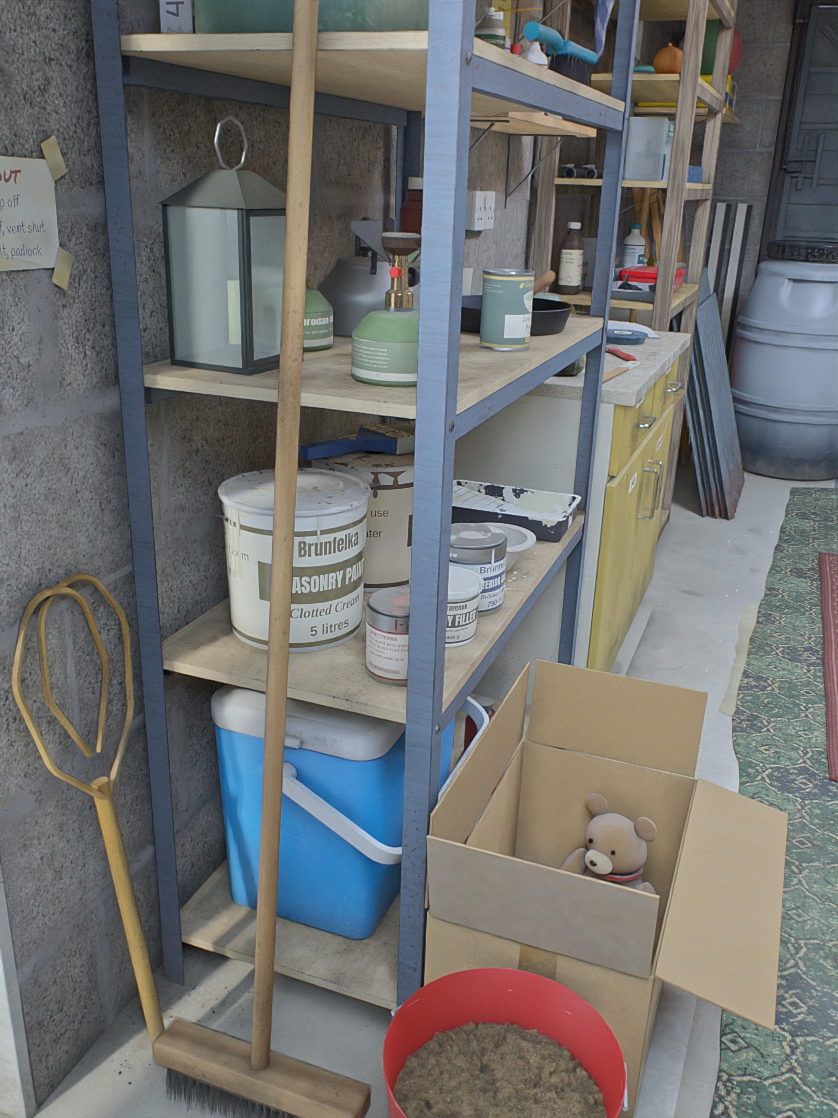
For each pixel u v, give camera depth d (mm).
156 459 1336
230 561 1354
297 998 1515
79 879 1327
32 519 1131
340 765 1373
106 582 1277
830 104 4685
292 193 1005
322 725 1367
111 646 1307
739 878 1385
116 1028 1450
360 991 1403
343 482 1411
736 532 3637
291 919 1522
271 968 1240
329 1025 1469
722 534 3611
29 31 1014
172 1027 1332
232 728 1415
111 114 1090
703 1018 1507
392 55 1010
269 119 1466
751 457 4350
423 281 1027
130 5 1147
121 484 1274
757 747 2229
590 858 1567
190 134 1294
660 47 4354
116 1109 1326
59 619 1205
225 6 1055
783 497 4072
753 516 3822
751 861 1425
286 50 1003
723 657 2666
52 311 1108
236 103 1380
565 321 1622
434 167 985
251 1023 1468
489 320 1428
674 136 2618
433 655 1172
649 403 2292
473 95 1461
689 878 1360
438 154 979
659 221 4174
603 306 1848
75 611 1226
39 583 1159
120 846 1281
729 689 2492
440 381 1057
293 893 1499
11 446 1081
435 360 1051
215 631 1412
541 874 1161
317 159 1621
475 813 1444
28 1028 1274
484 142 2375
